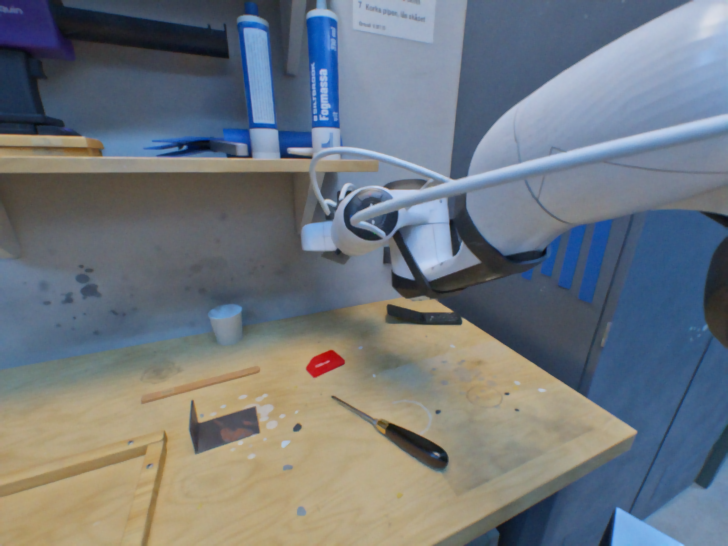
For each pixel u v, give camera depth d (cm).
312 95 50.5
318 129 51.8
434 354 66.8
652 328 61.4
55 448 44.3
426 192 16.5
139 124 57.8
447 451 44.2
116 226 61.5
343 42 66.8
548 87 20.3
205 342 70.9
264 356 65.8
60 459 40.5
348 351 67.8
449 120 82.9
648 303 57.1
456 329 77.0
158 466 39.8
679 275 58.4
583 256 56.8
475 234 28.5
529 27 60.4
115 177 58.9
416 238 43.4
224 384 57.4
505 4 64.5
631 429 48.0
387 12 68.2
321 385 57.3
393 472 41.1
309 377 59.4
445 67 77.6
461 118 80.7
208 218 67.6
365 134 75.2
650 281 54.7
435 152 84.3
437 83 78.1
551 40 56.8
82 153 40.1
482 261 29.5
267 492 38.5
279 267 77.5
